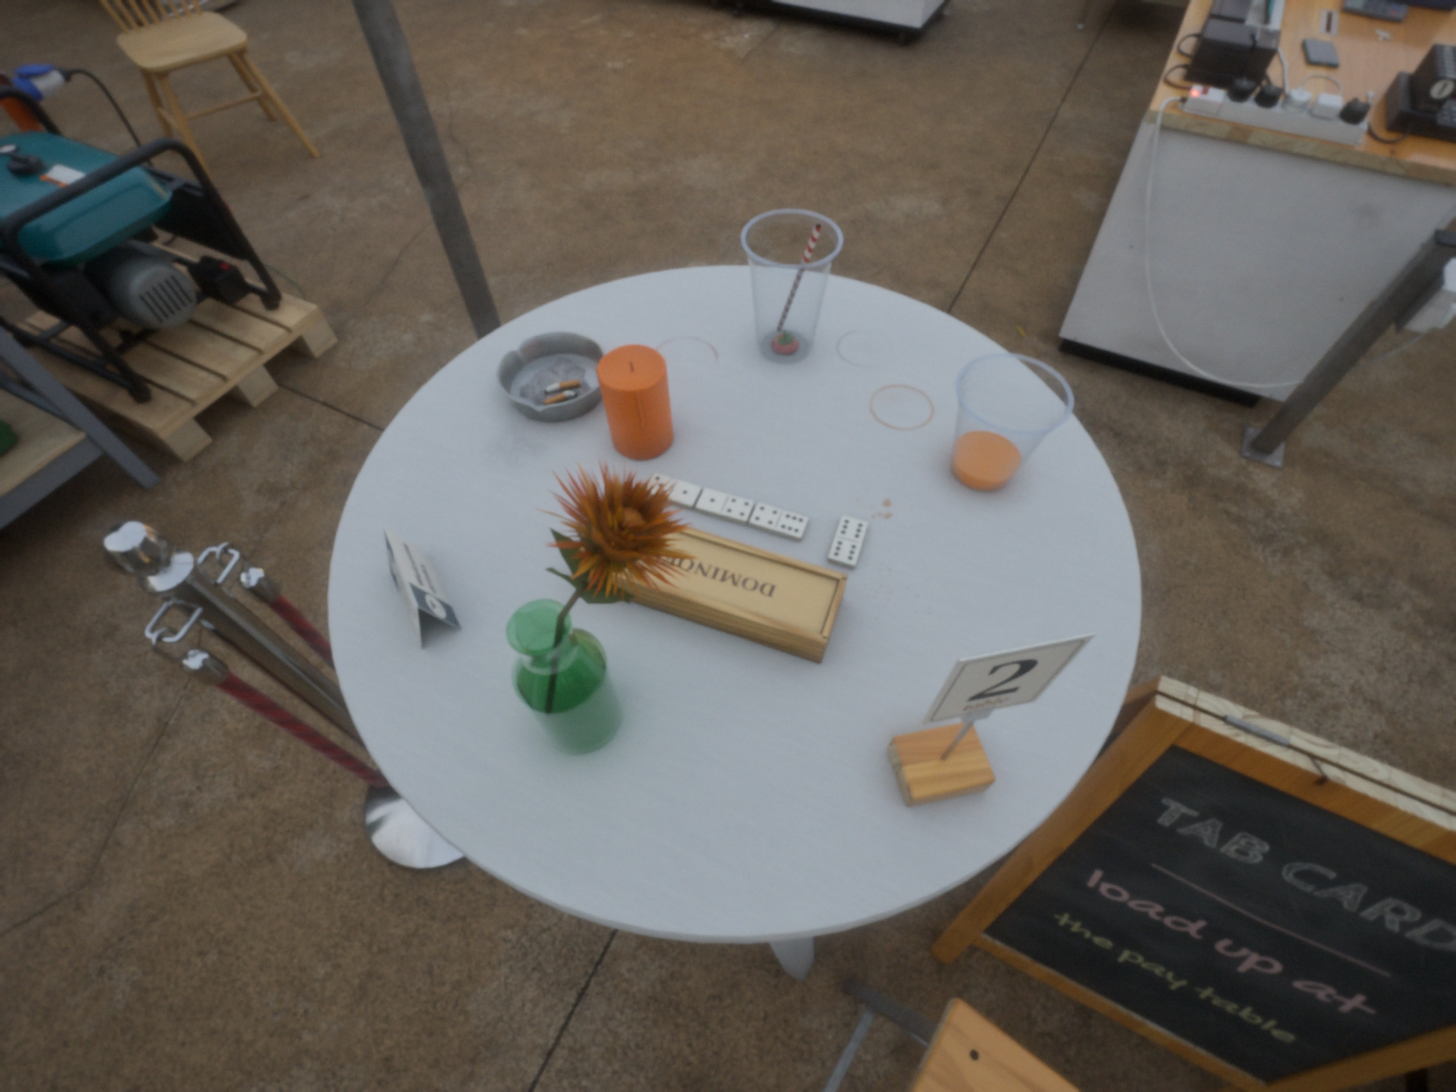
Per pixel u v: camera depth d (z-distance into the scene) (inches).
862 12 145.02
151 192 74.03
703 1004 52.25
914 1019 33.90
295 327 89.00
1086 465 25.90
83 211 69.77
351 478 81.54
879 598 22.77
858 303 31.39
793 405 27.79
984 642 21.85
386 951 54.38
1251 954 37.48
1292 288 74.33
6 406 74.99
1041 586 22.98
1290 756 29.24
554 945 54.51
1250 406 86.46
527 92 136.88
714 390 28.31
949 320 30.66
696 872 18.19
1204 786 32.18
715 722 20.46
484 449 26.61
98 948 54.67
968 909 47.61
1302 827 31.03
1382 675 66.58
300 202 115.17
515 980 53.22
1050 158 121.00
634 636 22.07
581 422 27.37
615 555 12.88
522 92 136.90
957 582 23.09
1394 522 76.67
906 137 125.57
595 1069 50.10
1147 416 86.05
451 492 25.44
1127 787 34.05
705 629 22.19
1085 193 114.62
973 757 18.87
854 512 24.76
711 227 110.02
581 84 138.59
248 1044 51.11
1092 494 25.12
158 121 119.48
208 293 86.49
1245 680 66.41
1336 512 77.51
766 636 21.26
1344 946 34.09
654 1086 49.53
